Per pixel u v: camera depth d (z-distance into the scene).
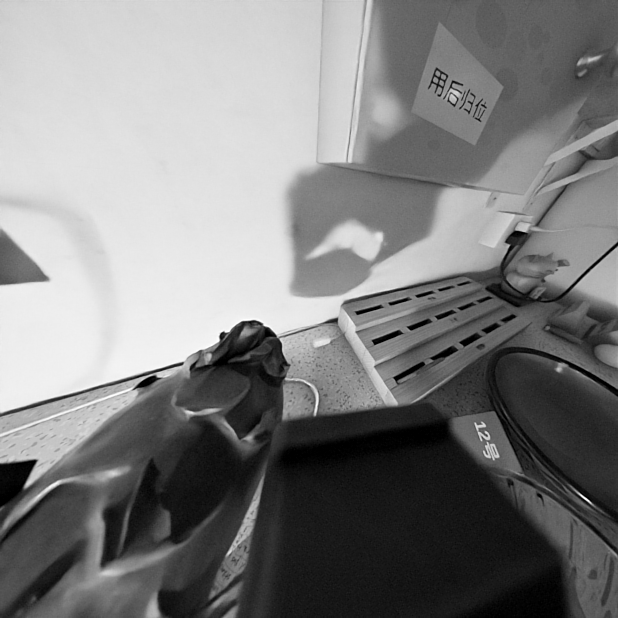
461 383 0.229
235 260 0.176
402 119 0.110
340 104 0.110
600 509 0.112
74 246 0.122
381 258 0.274
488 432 0.154
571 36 0.134
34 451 0.137
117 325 0.159
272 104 0.128
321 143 0.144
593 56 0.146
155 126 0.110
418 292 0.333
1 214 0.102
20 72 0.084
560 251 0.457
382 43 0.086
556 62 0.140
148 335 0.176
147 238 0.137
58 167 0.102
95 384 0.179
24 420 0.151
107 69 0.093
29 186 0.101
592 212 0.406
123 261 0.137
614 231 0.385
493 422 0.157
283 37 0.114
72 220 0.115
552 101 0.162
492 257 0.479
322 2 0.112
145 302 0.159
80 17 0.083
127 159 0.112
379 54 0.088
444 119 0.122
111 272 0.138
